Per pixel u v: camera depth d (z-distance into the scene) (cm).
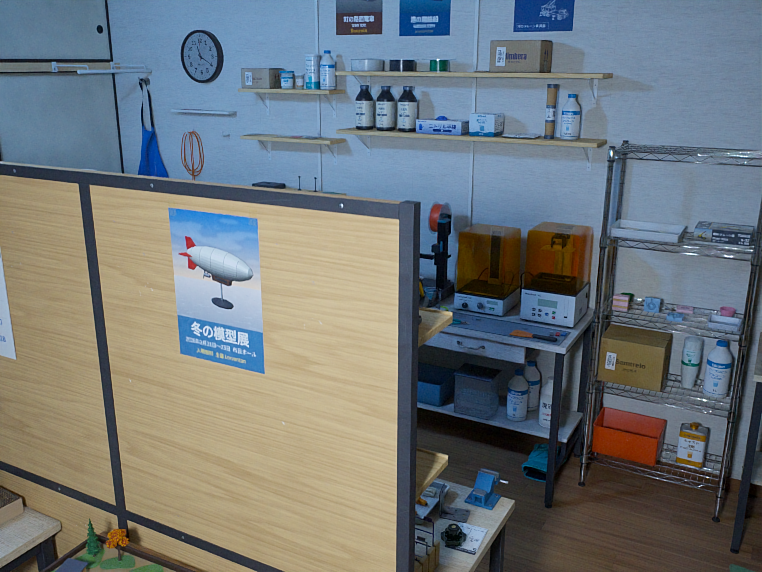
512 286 330.4
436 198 360.0
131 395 158.4
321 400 133.1
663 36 294.1
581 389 343.1
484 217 350.5
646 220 315.2
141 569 157.3
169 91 424.1
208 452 151.2
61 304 162.1
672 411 330.6
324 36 367.1
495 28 325.4
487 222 350.4
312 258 126.1
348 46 362.1
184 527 161.1
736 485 324.4
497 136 323.9
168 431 155.6
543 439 364.3
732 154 293.0
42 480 182.8
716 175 297.7
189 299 142.7
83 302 158.3
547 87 309.5
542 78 321.1
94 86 429.6
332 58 368.0
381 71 342.2
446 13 334.1
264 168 405.4
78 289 158.0
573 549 286.6
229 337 140.1
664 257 315.4
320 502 139.6
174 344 148.0
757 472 295.6
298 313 130.6
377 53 355.6
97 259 152.4
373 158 371.2
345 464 134.2
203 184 133.3
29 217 159.8
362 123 352.4
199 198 135.0
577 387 349.6
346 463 134.1
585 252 311.1
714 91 290.4
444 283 344.1
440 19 336.2
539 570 274.7
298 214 125.2
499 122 324.8
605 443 323.0
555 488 327.6
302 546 145.0
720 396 300.3
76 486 176.9
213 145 418.6
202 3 397.5
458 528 174.0
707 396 321.5
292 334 132.5
